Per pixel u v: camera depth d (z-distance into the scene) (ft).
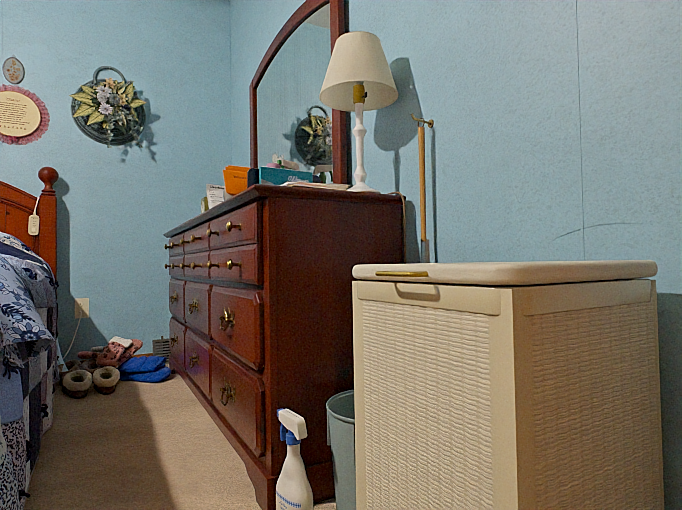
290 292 3.489
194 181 9.190
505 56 3.114
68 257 8.019
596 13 2.542
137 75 8.699
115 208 8.430
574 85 2.661
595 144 2.550
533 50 2.913
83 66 8.233
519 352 1.591
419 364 2.031
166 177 8.913
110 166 8.409
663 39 2.240
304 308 3.546
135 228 8.596
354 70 3.768
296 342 3.502
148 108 8.782
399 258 4.047
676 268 2.193
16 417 2.424
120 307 8.421
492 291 1.647
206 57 9.396
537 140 2.888
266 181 3.948
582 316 1.783
